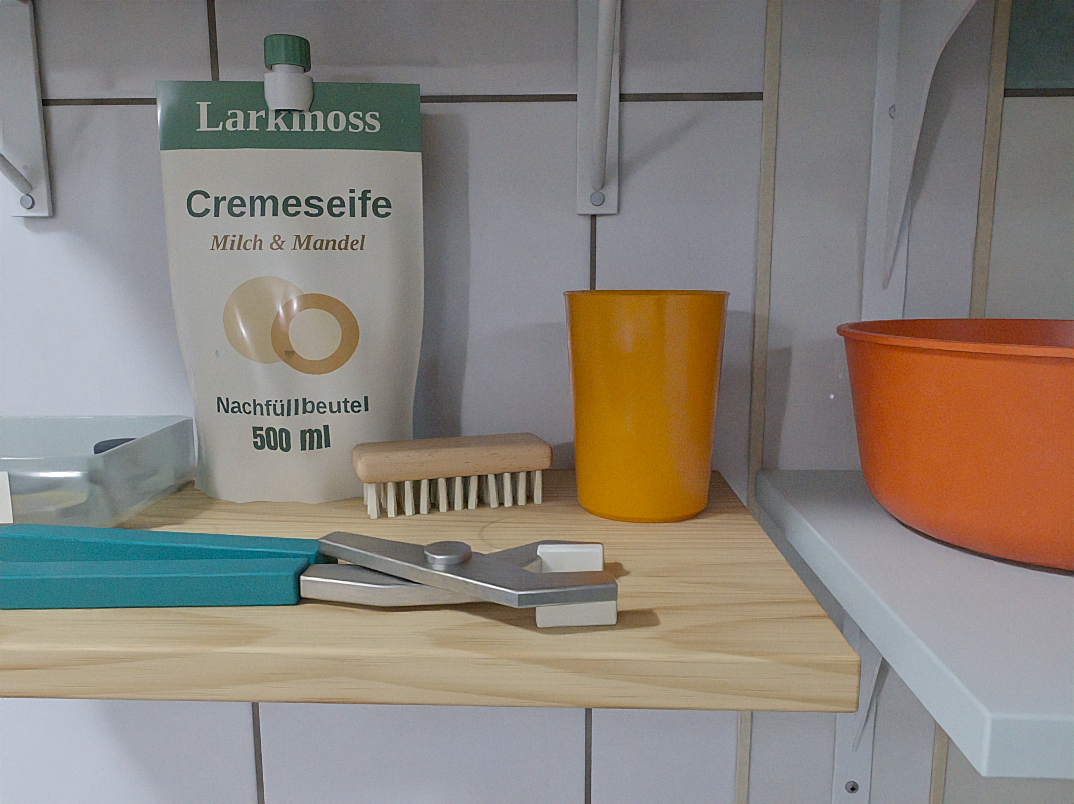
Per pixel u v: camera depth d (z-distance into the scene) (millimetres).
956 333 427
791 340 449
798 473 450
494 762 497
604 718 490
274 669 243
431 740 496
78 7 436
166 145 394
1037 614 265
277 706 497
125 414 471
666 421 350
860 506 387
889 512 354
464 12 429
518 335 455
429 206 445
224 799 508
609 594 248
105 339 464
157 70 439
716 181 437
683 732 489
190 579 270
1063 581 293
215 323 386
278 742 500
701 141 434
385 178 396
